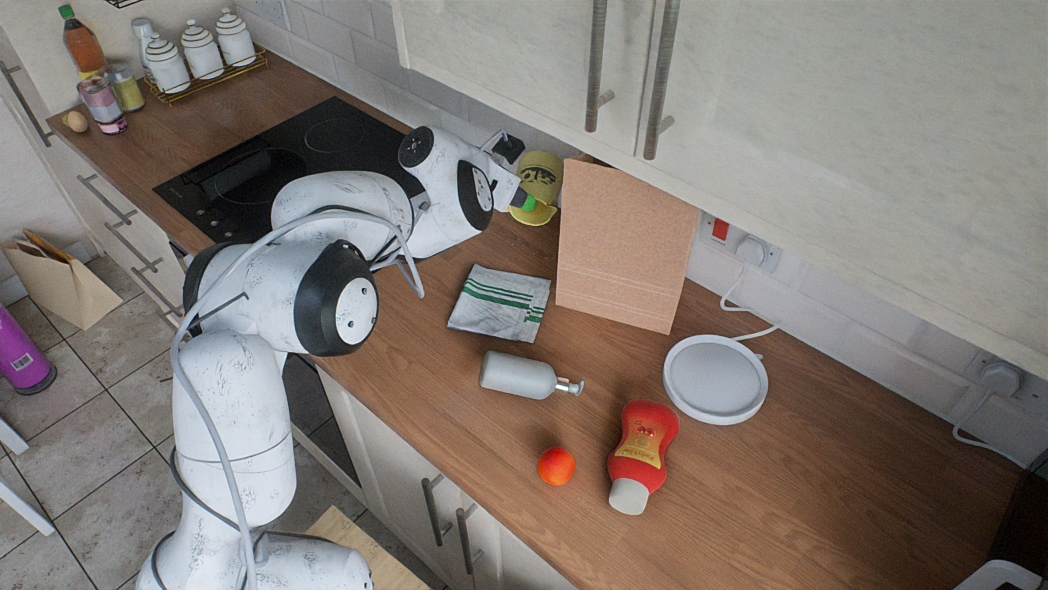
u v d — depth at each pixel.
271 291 0.664
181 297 1.920
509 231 1.420
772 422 1.099
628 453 1.002
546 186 1.289
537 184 1.283
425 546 1.605
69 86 1.739
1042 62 0.487
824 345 1.192
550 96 0.845
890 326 1.077
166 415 2.181
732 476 1.034
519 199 1.189
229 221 1.439
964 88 0.532
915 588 0.915
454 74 0.954
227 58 1.846
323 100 1.777
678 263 1.103
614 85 0.766
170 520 1.936
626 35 0.717
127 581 1.816
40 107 1.790
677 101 0.721
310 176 0.747
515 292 1.288
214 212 1.459
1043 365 0.612
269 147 1.623
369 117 1.709
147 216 1.618
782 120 0.657
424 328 1.240
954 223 0.598
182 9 1.864
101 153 1.623
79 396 2.231
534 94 0.862
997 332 0.626
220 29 1.792
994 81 0.515
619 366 1.179
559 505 1.004
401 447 1.257
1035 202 0.543
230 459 0.639
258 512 0.666
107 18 1.730
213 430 0.604
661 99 0.685
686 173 0.768
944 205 0.595
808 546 0.958
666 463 1.050
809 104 0.629
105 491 1.997
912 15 0.528
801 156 0.665
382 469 1.457
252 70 1.890
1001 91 0.515
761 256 1.138
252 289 0.671
